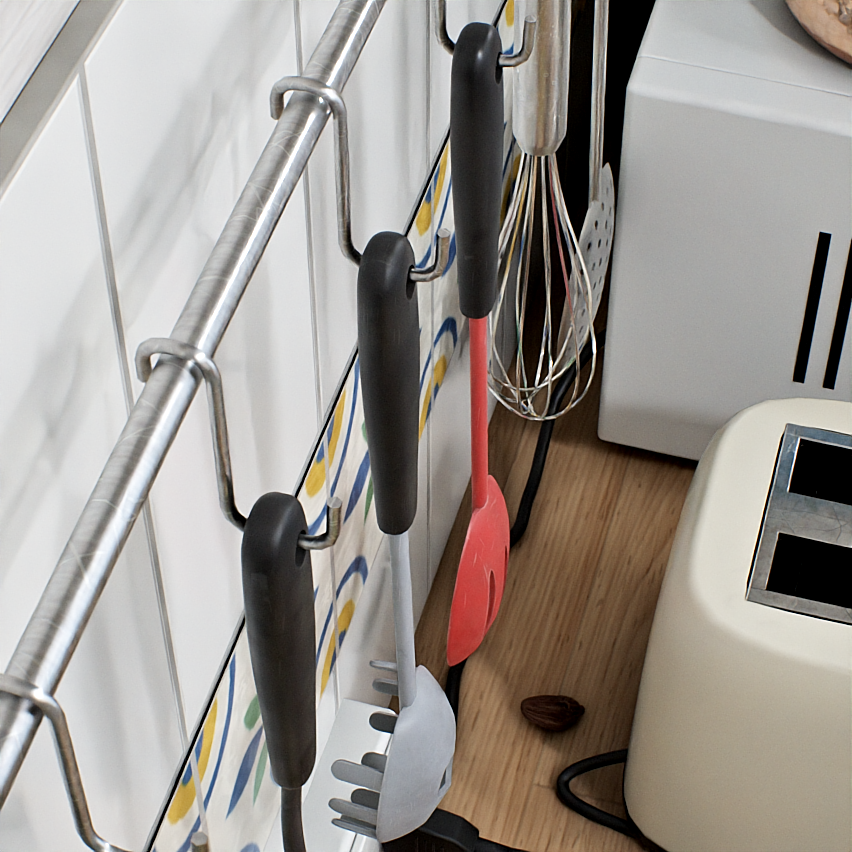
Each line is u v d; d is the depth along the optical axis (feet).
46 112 1.614
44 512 1.790
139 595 2.101
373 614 3.296
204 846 1.549
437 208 3.093
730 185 3.380
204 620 2.354
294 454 2.596
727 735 3.062
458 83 2.208
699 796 3.201
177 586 2.224
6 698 1.466
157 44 1.814
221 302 1.719
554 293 4.237
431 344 3.265
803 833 3.173
